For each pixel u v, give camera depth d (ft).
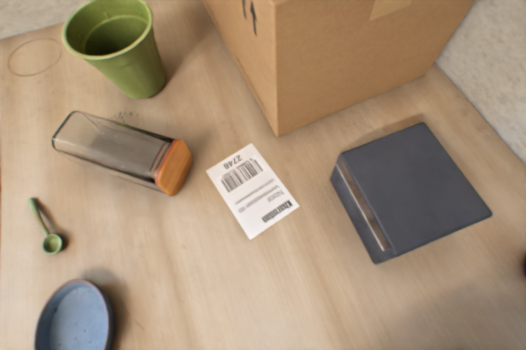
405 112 1.393
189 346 1.048
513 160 1.263
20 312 1.130
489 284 1.074
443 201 0.960
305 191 1.261
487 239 1.138
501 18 1.154
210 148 1.374
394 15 0.988
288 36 0.869
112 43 1.443
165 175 1.138
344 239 1.170
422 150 1.038
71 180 1.349
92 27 1.346
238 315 1.080
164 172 1.124
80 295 1.121
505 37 1.164
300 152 1.338
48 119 1.500
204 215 1.244
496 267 1.096
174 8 1.790
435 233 0.920
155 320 1.089
